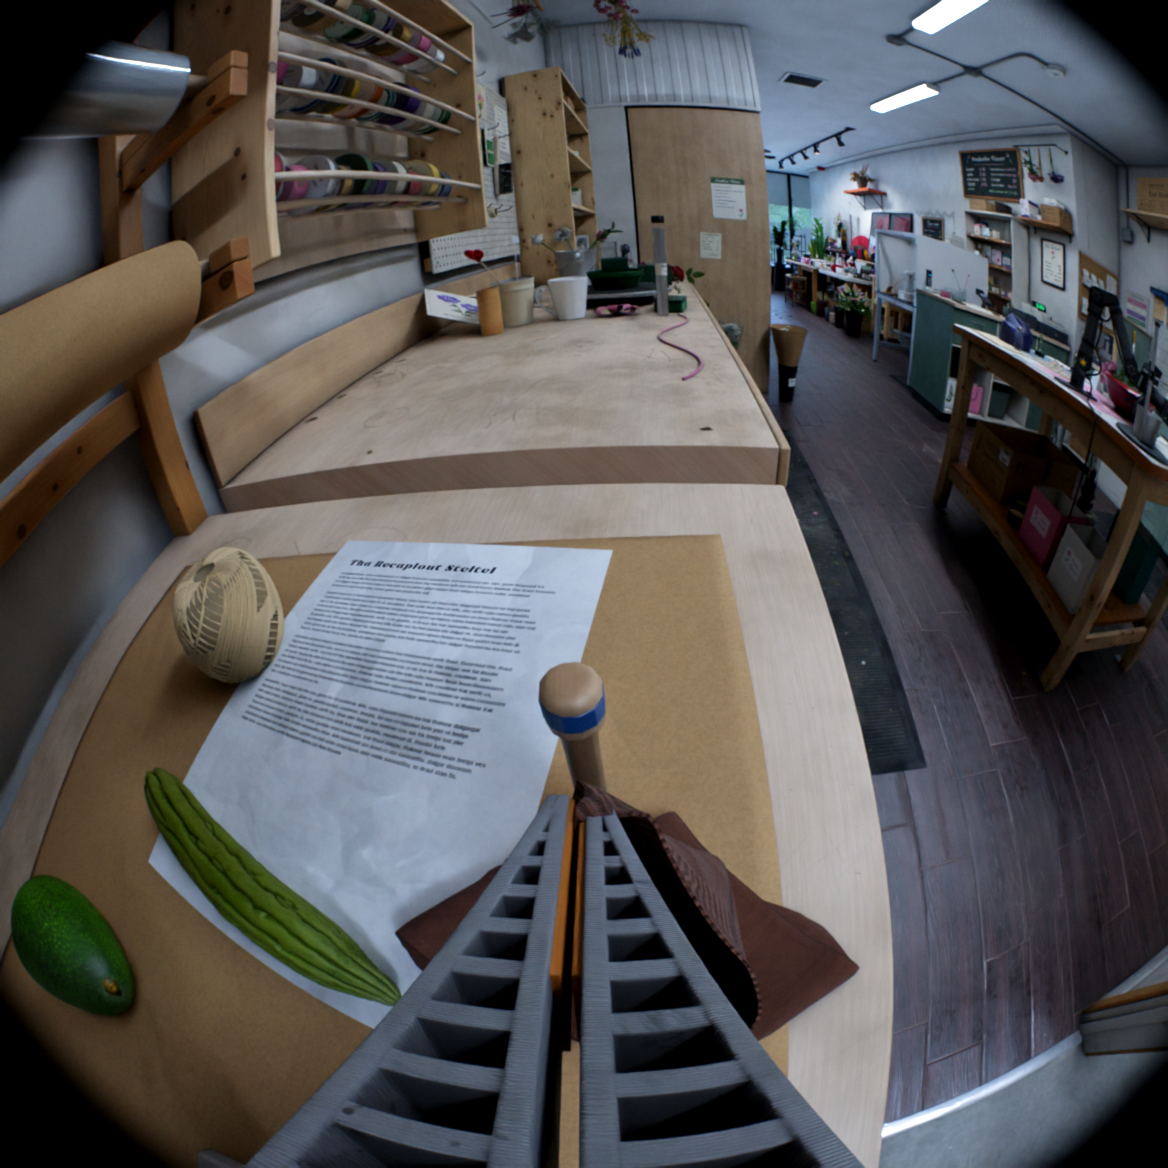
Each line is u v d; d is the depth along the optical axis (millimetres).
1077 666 1153
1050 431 1580
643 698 233
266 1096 58
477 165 811
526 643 265
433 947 132
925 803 968
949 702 1186
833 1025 102
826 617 263
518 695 238
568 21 1344
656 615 275
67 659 247
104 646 279
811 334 4856
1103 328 1773
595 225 2271
